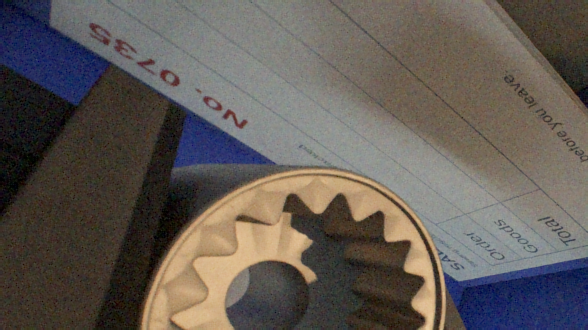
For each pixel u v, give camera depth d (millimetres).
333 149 207
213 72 181
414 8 134
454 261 273
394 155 199
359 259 56
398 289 53
